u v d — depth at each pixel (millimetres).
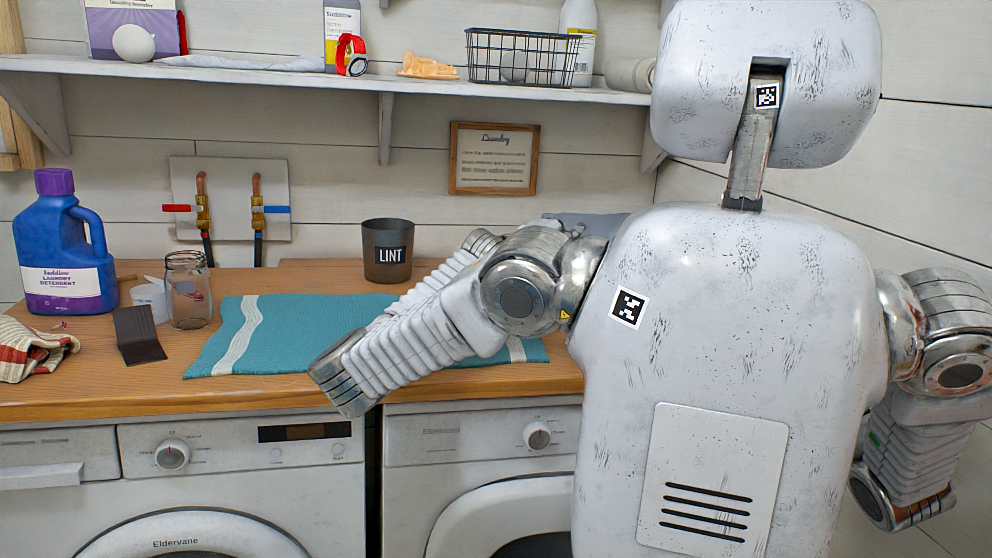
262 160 1528
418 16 1517
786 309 516
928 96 934
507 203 1712
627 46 1644
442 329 692
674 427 552
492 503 1142
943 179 912
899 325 553
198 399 978
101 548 1042
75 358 1060
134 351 1084
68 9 1369
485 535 1158
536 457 1182
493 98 1614
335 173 1594
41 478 988
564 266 620
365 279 1515
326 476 1125
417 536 1183
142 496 1064
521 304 634
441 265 972
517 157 1670
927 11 935
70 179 1173
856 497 840
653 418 556
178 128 1486
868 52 535
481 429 1132
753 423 535
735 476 548
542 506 1165
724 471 550
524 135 1655
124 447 1026
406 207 1659
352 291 1434
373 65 1530
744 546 560
